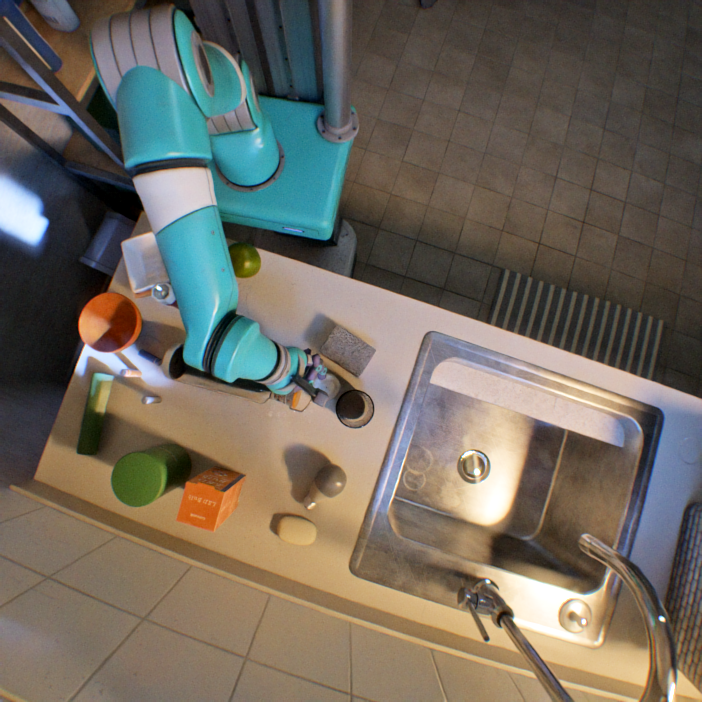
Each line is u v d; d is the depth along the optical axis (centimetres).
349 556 62.8
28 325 124.1
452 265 163.5
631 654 60.6
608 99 174.4
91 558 50.1
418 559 62.5
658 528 63.3
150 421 65.4
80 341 151.7
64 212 123.3
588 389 66.0
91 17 79.3
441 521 79.2
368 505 63.8
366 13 179.7
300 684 41.0
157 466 53.8
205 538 63.0
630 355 158.3
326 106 63.0
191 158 27.9
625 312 160.6
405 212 166.4
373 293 68.3
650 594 32.4
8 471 65.6
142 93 25.4
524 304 160.9
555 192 168.0
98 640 37.2
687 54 178.6
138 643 38.8
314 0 52.4
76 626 37.8
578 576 66.7
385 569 62.3
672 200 168.1
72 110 76.5
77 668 33.0
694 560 58.3
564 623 60.5
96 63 25.1
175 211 28.2
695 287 162.9
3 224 103.7
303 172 68.2
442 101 173.5
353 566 62.2
